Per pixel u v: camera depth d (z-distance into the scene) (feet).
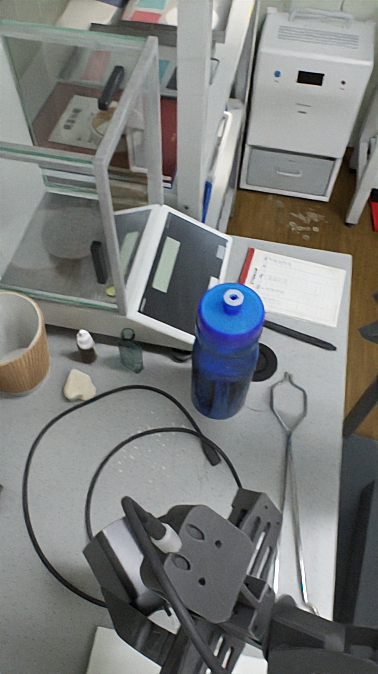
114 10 3.651
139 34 3.400
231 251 2.602
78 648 1.705
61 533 1.891
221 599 0.858
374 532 3.633
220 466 2.030
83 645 1.710
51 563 1.838
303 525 1.919
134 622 1.101
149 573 0.849
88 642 1.714
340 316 2.408
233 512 1.205
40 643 1.711
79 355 2.278
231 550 0.892
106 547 1.302
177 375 2.234
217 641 1.056
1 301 2.033
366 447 4.301
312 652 0.897
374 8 5.275
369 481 4.154
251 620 0.944
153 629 1.091
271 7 5.347
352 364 5.272
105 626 1.739
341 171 6.765
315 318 2.374
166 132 2.849
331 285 2.474
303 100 5.315
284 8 5.445
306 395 2.181
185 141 2.390
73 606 1.769
